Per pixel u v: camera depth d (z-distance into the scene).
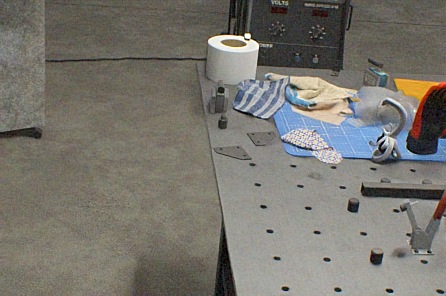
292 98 2.353
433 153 2.133
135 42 5.364
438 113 2.085
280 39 3.882
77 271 3.010
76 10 5.880
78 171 3.703
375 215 1.826
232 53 2.424
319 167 2.018
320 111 2.322
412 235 1.710
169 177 3.727
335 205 1.852
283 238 1.706
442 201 1.666
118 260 3.096
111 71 4.857
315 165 2.026
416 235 1.692
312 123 2.249
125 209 3.438
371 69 2.540
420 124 2.093
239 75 2.458
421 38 5.996
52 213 3.359
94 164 3.778
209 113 2.258
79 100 4.428
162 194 3.581
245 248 1.659
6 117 3.846
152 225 3.343
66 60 4.935
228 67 2.444
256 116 2.259
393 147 2.071
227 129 2.173
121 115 4.298
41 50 3.799
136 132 4.127
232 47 2.450
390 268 1.639
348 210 1.835
